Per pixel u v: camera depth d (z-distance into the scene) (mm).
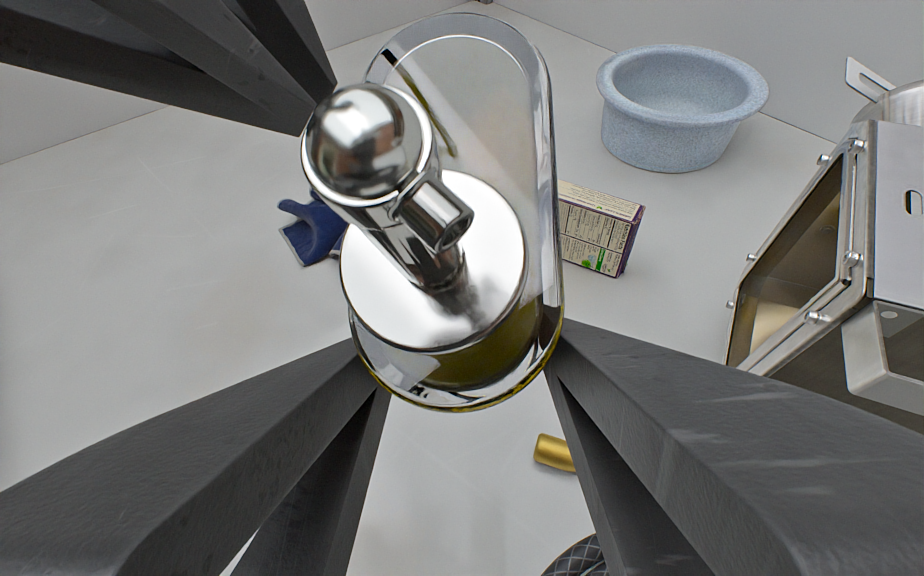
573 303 418
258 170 590
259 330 424
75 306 461
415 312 55
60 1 76
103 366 411
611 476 72
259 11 86
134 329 436
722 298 409
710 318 397
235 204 548
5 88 602
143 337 429
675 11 619
